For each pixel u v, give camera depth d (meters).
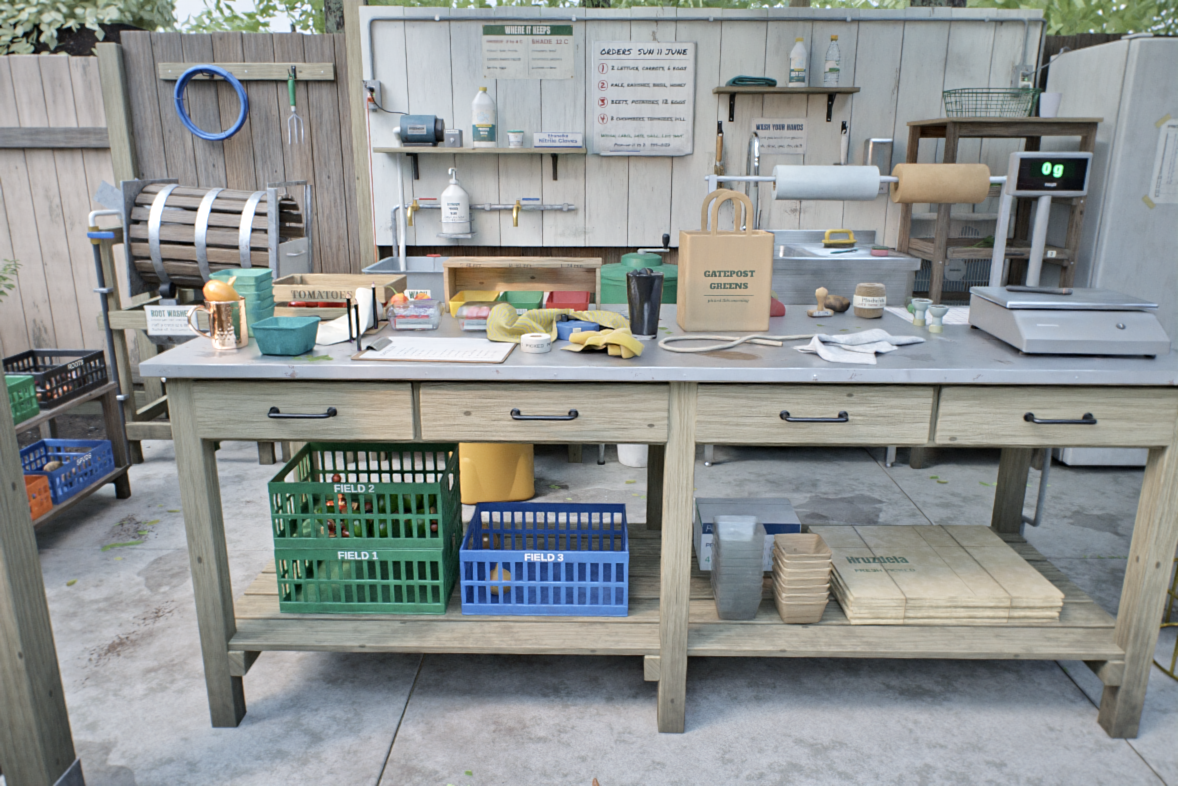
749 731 1.987
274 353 1.794
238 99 3.954
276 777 1.834
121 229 3.539
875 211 3.968
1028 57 3.780
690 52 3.783
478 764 1.875
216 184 4.059
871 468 3.673
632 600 2.131
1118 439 1.765
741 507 2.344
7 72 3.974
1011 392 1.741
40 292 4.251
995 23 3.745
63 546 2.912
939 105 3.839
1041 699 2.108
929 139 3.878
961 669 2.231
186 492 1.831
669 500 1.821
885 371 1.705
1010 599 2.014
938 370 1.703
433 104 3.867
